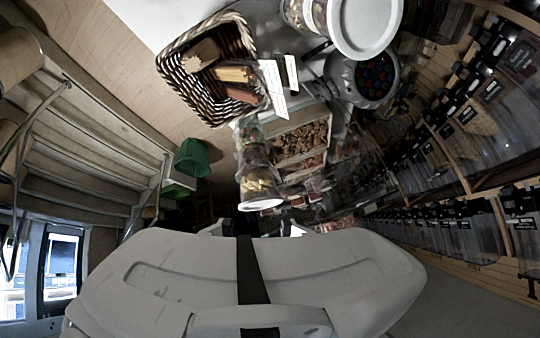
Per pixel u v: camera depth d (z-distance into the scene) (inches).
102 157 28.65
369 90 7.76
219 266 2.06
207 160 62.54
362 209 13.77
